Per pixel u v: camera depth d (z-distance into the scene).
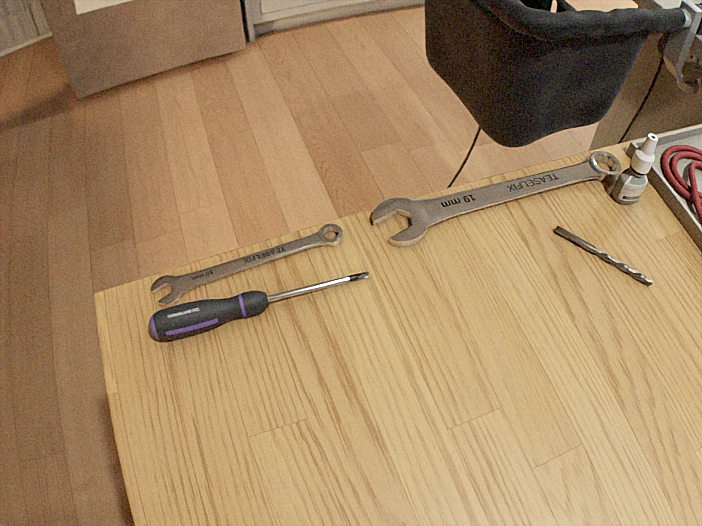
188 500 0.319
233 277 0.413
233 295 0.404
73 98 2.008
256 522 0.312
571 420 0.345
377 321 0.391
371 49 2.105
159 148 1.807
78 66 1.822
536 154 1.767
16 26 2.106
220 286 0.408
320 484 0.327
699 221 0.436
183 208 1.653
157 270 1.527
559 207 0.447
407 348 0.379
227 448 0.340
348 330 0.387
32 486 1.162
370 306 0.397
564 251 0.422
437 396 0.358
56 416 1.274
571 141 1.808
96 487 1.175
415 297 0.401
